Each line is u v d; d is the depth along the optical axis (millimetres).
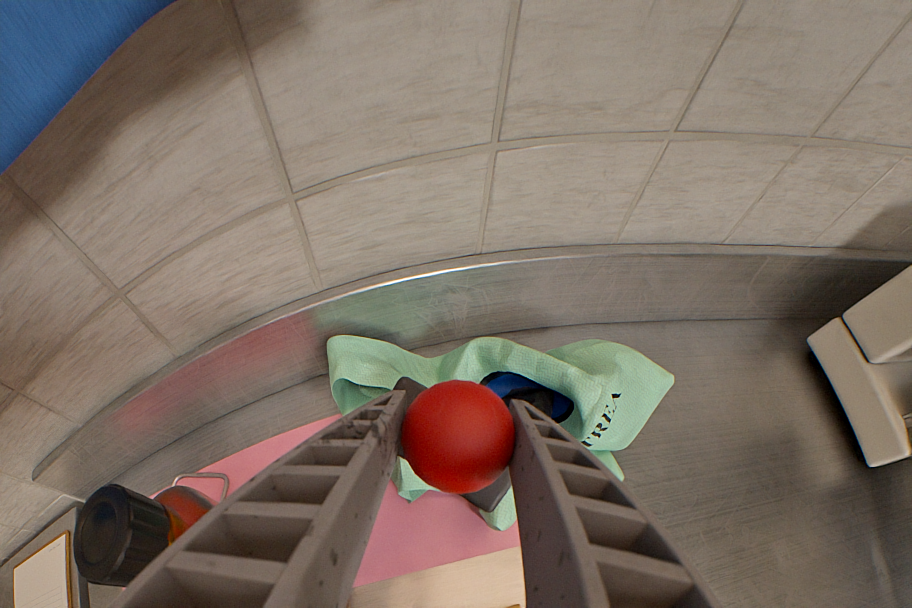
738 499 179
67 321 149
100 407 252
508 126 72
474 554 250
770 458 163
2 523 355
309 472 51
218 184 98
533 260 155
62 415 238
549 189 105
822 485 140
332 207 127
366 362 231
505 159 91
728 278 120
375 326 230
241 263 158
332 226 141
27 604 400
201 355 222
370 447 54
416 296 198
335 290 193
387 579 268
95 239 104
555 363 160
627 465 215
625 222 115
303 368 271
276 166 96
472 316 222
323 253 163
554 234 139
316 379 289
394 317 221
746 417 169
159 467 334
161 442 322
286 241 148
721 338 170
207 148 77
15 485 297
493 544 246
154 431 299
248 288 182
